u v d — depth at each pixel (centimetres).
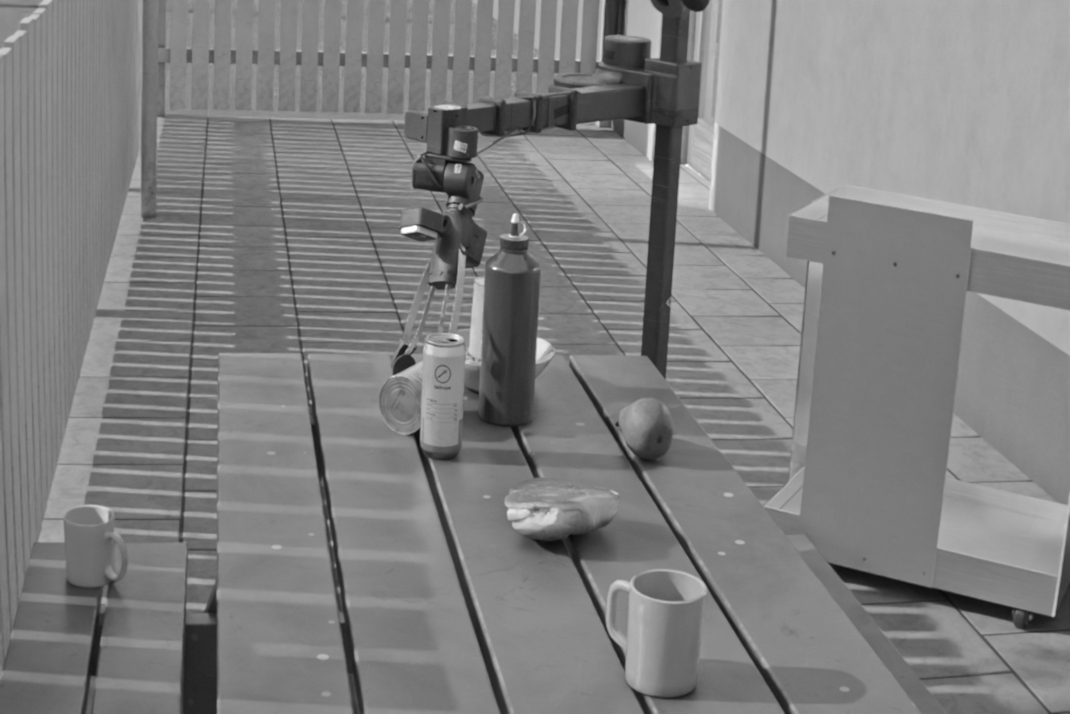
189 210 713.4
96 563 253.8
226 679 165.6
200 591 363.9
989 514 406.7
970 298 502.7
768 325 597.2
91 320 521.6
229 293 593.0
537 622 182.8
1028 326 464.8
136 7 752.3
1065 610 379.8
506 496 203.9
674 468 230.5
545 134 945.5
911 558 376.0
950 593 386.7
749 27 720.2
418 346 547.1
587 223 734.5
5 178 310.2
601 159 882.2
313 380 256.9
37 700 220.2
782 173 677.4
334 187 774.8
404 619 181.4
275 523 203.8
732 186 744.8
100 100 545.6
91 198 515.9
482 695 166.4
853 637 183.4
